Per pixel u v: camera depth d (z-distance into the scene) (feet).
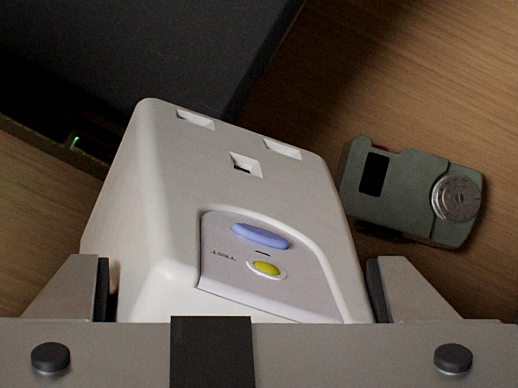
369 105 1.855
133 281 0.927
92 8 1.404
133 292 0.915
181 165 1.057
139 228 0.970
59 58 1.406
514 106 1.896
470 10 1.898
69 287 0.930
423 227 1.786
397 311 0.915
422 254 1.848
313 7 1.854
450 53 1.886
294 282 0.937
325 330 0.806
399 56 1.871
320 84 1.844
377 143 1.852
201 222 0.974
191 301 0.882
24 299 1.738
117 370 0.771
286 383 0.767
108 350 0.785
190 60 1.419
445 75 1.881
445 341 0.801
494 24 1.903
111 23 1.408
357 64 1.858
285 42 1.841
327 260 0.988
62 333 0.796
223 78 1.424
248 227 0.984
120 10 1.407
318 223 1.053
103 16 1.406
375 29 1.868
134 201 1.022
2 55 1.403
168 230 0.928
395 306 0.921
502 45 1.902
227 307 0.884
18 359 0.776
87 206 1.766
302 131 1.833
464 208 1.802
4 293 1.734
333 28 1.856
